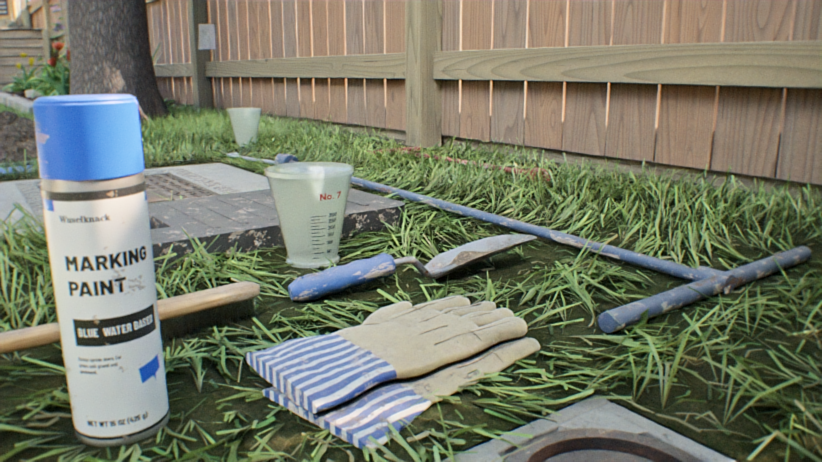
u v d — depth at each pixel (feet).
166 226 3.115
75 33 9.792
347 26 8.613
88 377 1.423
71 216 1.338
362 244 3.188
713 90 4.654
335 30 8.875
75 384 1.442
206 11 12.810
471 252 2.769
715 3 4.546
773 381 1.757
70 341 1.416
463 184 4.454
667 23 4.875
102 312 1.393
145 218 1.450
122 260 1.396
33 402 1.640
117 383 1.436
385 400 1.617
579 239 3.017
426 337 1.869
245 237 3.002
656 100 5.043
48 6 30.218
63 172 1.320
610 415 1.605
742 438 1.485
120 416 1.454
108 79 9.893
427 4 6.861
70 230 1.346
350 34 8.579
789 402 1.588
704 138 4.764
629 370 1.649
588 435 1.508
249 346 2.011
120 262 1.393
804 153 4.196
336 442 1.489
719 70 4.464
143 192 1.440
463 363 1.844
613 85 5.349
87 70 9.822
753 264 2.594
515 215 3.809
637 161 5.331
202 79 13.019
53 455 1.424
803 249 2.819
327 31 9.066
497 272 2.741
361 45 8.397
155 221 3.255
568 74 5.558
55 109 1.293
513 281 2.624
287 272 2.750
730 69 4.399
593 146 5.610
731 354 1.790
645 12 5.009
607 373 1.734
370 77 8.088
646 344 2.004
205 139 7.741
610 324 2.081
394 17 7.726
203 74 13.012
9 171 5.586
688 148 4.881
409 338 1.860
